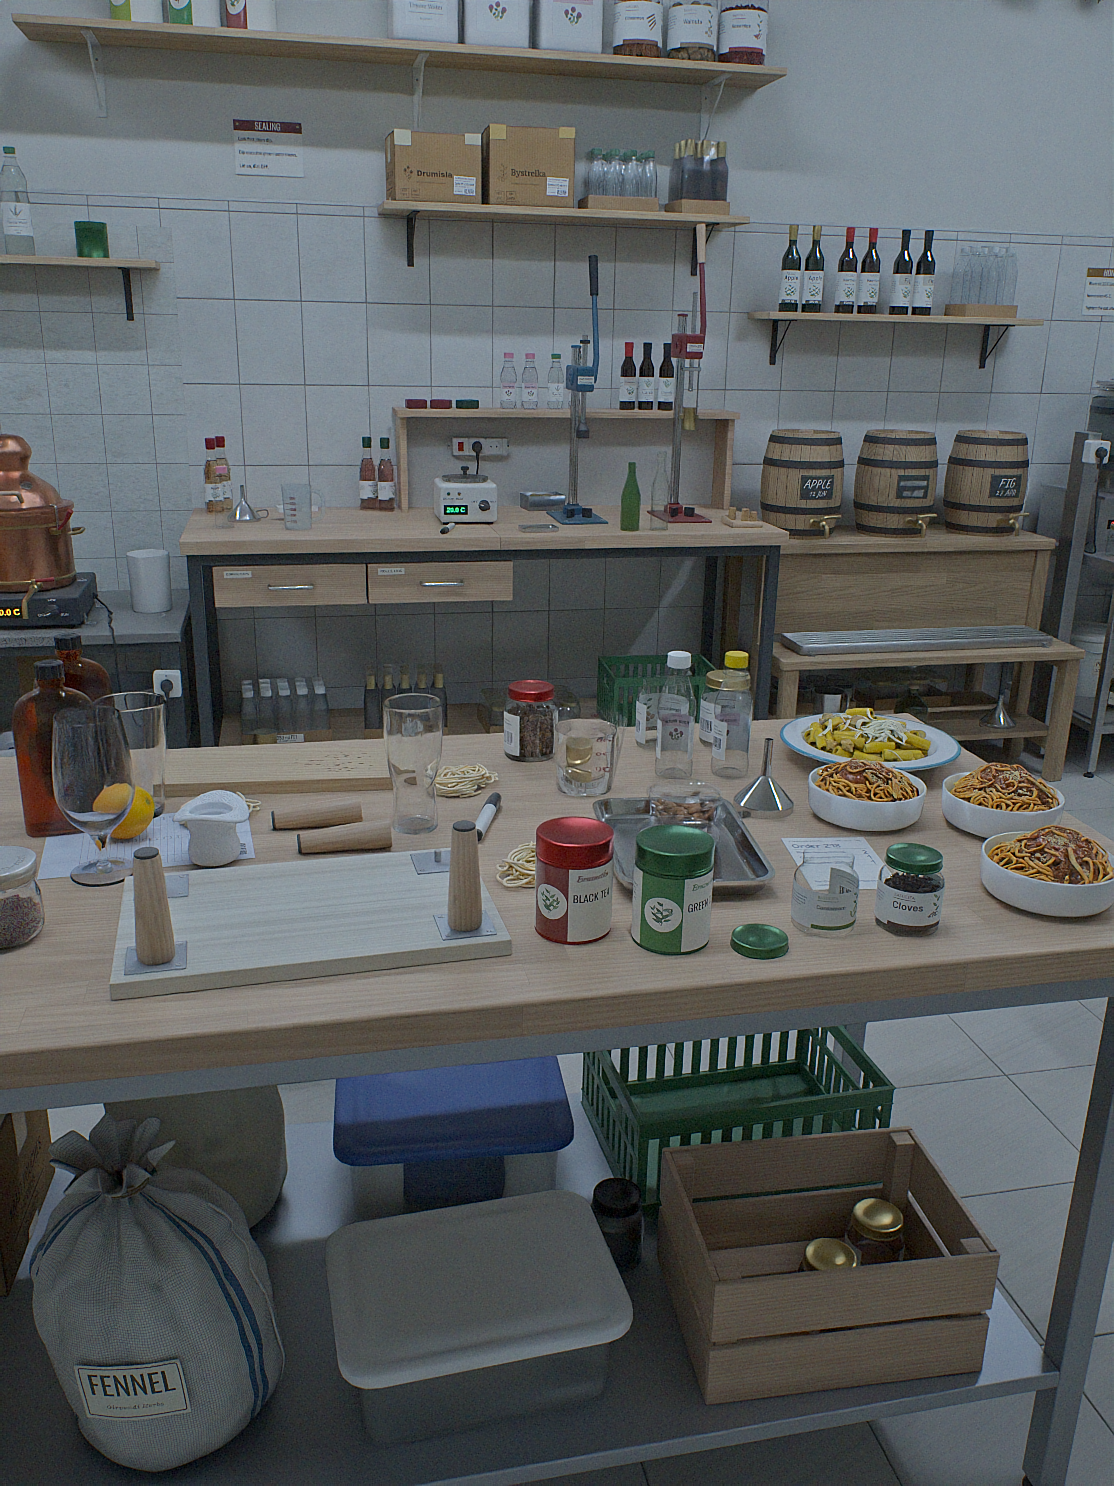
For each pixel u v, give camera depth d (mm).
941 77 4080
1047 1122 2420
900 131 4107
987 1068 2594
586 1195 1850
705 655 4473
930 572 4220
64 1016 1113
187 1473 1391
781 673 3951
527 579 4317
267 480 4023
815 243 4028
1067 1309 1532
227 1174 1694
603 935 1277
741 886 1368
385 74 3724
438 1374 1380
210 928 1241
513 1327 1430
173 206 3713
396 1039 1138
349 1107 1827
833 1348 1497
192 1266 1342
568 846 1228
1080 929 1319
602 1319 1447
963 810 1544
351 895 1319
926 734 1841
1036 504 4652
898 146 4121
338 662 4265
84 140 3609
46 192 3628
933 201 4204
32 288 3698
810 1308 1470
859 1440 1716
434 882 1355
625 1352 1568
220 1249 1393
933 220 4225
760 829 1565
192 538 3429
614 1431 1456
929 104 4099
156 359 3833
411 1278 1502
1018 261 4336
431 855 1418
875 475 4155
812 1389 1513
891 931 1306
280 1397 1492
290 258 3828
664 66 3664
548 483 4185
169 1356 1319
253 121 3685
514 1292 1484
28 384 3778
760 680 3930
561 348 4092
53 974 1184
